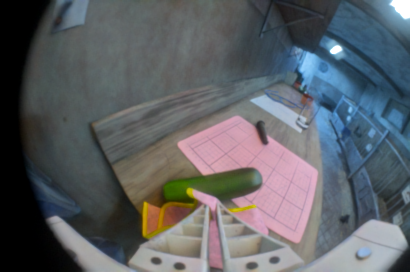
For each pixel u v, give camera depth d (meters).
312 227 0.147
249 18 0.301
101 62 0.087
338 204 1.016
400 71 0.912
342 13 1.150
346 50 2.612
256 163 0.259
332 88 5.053
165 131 0.234
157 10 0.114
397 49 0.617
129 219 0.226
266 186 0.215
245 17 0.284
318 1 0.207
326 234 0.671
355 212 0.870
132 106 0.163
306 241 0.122
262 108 0.517
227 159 0.246
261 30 0.393
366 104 3.598
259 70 0.608
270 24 0.436
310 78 5.278
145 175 0.158
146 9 0.100
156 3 0.105
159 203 0.132
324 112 4.584
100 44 0.074
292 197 0.202
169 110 0.219
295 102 0.777
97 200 0.114
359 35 1.364
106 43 0.081
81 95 0.074
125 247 0.205
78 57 0.052
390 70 1.300
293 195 0.207
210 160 0.231
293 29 0.614
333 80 4.908
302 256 0.096
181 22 0.160
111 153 0.130
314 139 0.437
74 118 0.070
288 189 0.218
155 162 0.186
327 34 2.330
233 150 0.273
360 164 1.301
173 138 0.247
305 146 0.377
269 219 0.157
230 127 0.339
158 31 0.138
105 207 0.135
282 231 0.139
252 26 0.338
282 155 0.304
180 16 0.151
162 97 0.200
